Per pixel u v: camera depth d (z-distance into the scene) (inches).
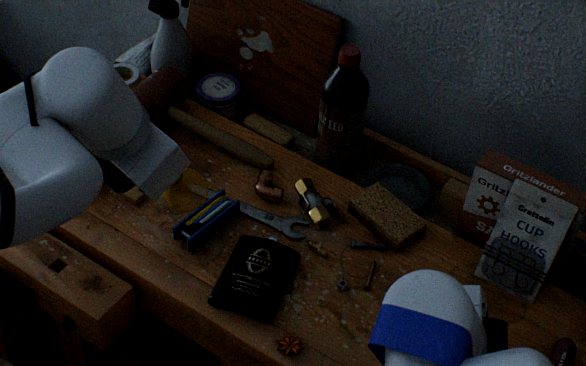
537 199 45.24
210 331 45.96
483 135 52.88
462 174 54.09
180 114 54.06
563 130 49.11
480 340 28.20
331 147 53.43
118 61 59.63
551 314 46.70
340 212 50.24
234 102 57.52
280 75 57.49
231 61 59.29
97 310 45.13
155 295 47.23
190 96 60.47
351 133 52.55
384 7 51.29
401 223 49.23
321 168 53.61
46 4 72.05
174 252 48.19
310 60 55.71
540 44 46.59
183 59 58.21
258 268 46.30
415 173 55.26
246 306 44.60
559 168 50.98
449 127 54.13
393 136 57.45
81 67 31.12
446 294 25.95
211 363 55.09
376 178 55.27
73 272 46.79
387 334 25.91
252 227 49.83
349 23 53.78
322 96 51.59
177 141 54.57
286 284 46.23
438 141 55.47
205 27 59.35
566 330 46.01
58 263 47.71
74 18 70.80
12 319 62.05
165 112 54.08
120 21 67.37
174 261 47.74
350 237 49.74
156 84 54.07
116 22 67.76
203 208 49.07
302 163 53.83
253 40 57.53
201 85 57.76
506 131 51.66
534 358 24.75
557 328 46.06
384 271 48.12
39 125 30.79
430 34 50.57
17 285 47.87
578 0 43.77
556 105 48.30
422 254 49.16
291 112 58.22
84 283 46.31
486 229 49.02
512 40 47.50
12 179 30.55
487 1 46.91
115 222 49.49
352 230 50.13
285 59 56.76
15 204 28.26
